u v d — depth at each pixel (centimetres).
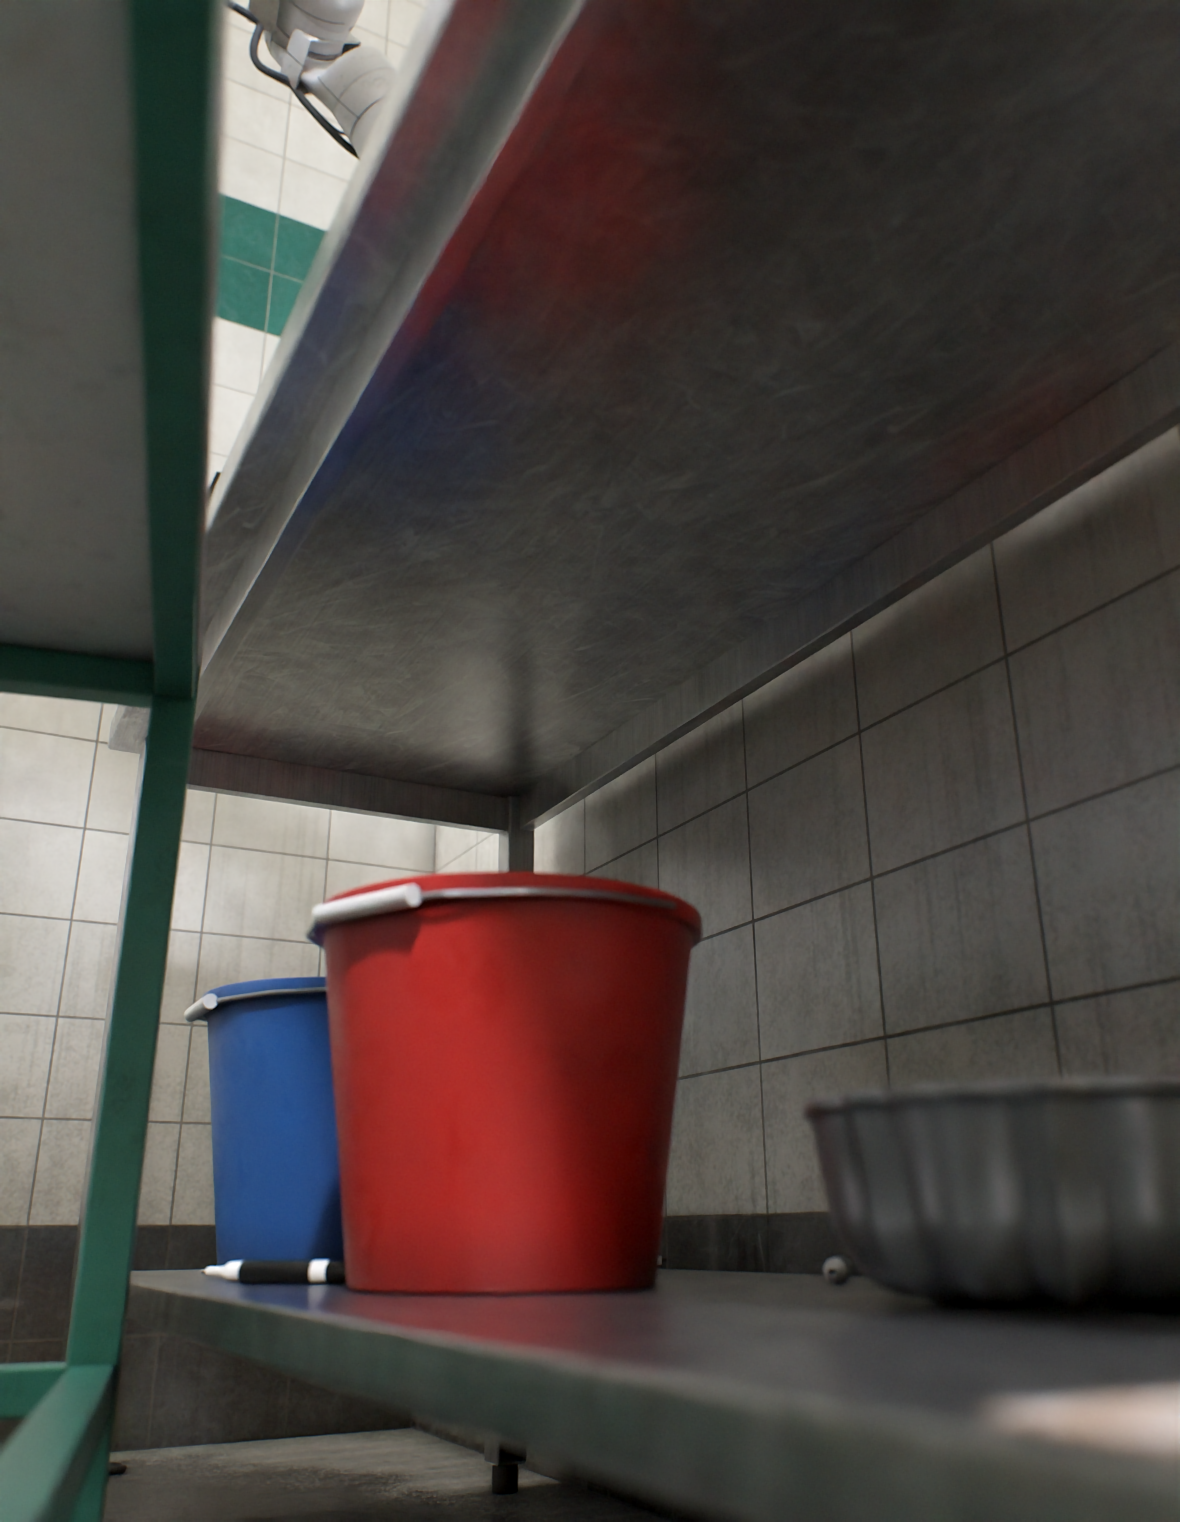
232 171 257.4
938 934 111.4
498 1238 77.3
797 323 85.5
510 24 64.1
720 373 90.4
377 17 290.4
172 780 98.6
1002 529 101.2
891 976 116.0
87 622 95.4
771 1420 29.5
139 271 56.4
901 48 65.6
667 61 66.2
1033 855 103.1
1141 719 95.7
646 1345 42.3
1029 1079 54.8
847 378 91.0
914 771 117.7
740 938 138.8
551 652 133.6
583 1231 78.9
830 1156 63.5
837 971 123.0
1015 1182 55.2
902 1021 113.7
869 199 75.2
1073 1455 22.2
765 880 136.3
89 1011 194.9
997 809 107.5
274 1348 66.2
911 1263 58.5
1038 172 73.4
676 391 92.3
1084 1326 48.7
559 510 107.3
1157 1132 53.6
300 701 145.3
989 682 110.8
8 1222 181.1
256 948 210.3
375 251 78.9
